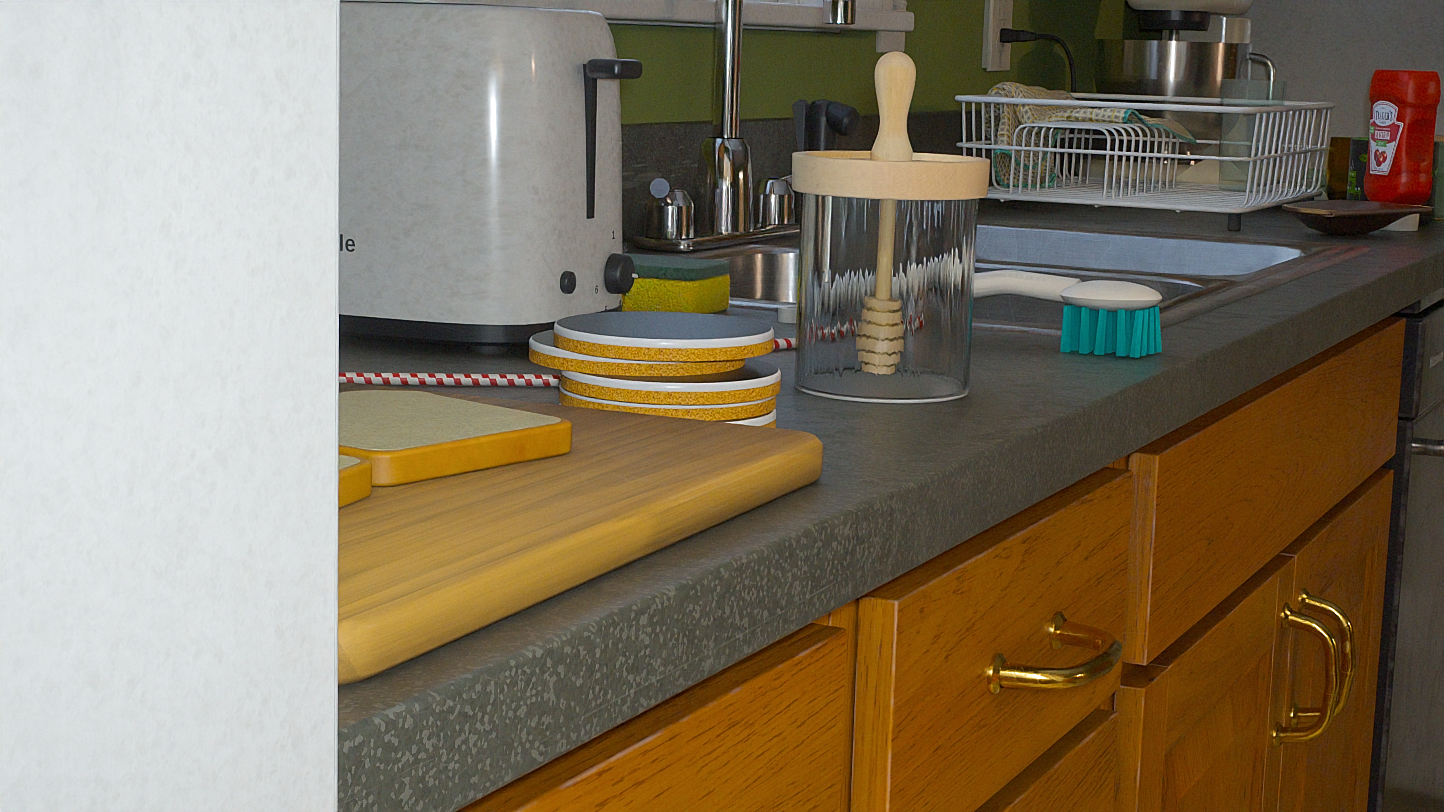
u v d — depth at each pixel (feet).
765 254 6.164
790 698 2.884
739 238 6.242
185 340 1.479
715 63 6.265
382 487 2.550
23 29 1.320
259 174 1.531
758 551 2.560
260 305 1.546
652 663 2.340
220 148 1.492
